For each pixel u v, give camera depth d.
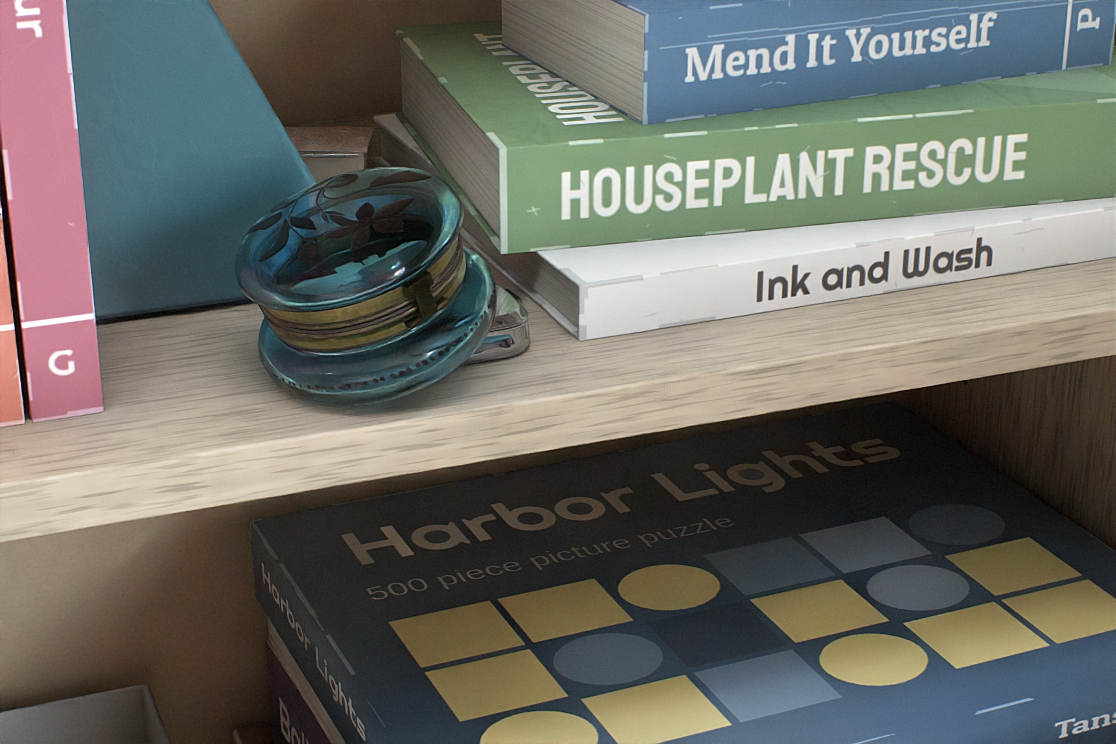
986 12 0.655
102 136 0.580
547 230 0.609
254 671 0.885
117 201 0.589
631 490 0.843
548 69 0.675
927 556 0.790
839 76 0.640
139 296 0.602
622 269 0.596
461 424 0.547
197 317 0.608
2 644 0.836
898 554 0.792
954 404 0.925
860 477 0.854
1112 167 0.654
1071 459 0.845
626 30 0.617
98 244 0.591
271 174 0.603
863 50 0.640
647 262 0.602
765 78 0.629
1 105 0.505
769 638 0.733
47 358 0.533
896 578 0.774
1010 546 0.798
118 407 0.548
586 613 0.749
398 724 0.681
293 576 0.775
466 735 0.675
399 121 0.738
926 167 0.635
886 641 0.731
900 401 0.962
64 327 0.532
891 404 0.923
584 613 0.749
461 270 0.547
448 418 0.545
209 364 0.575
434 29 0.728
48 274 0.525
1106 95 0.648
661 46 0.609
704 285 0.600
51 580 0.834
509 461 0.894
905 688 0.702
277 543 0.800
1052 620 0.745
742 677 0.709
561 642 0.730
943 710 0.689
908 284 0.629
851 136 0.624
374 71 0.806
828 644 0.729
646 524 0.815
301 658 0.774
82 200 0.521
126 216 0.591
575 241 0.612
